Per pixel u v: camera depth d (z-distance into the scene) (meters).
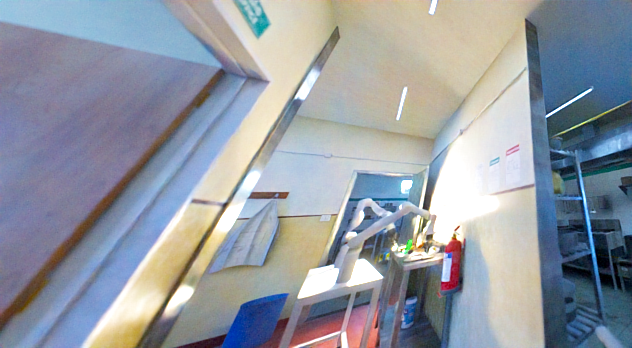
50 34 0.770
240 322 1.967
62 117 0.721
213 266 2.180
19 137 0.667
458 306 1.525
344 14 1.644
